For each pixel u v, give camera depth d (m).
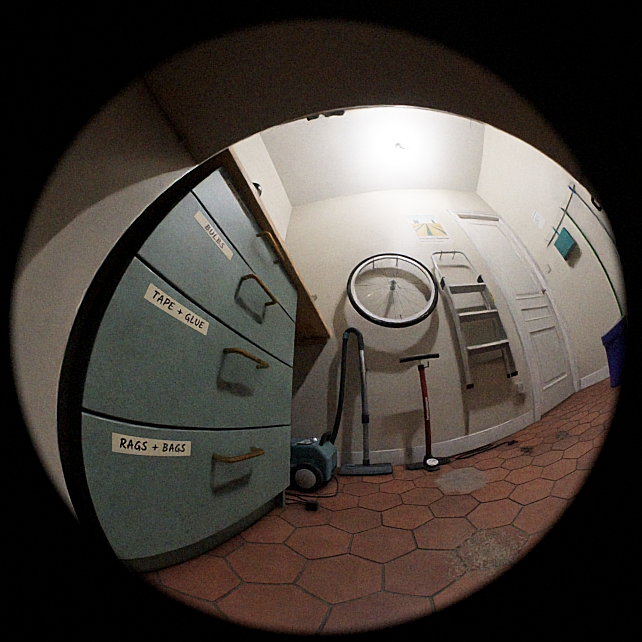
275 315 0.562
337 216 1.947
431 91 0.059
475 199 1.594
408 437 0.883
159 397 0.175
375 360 1.147
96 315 0.131
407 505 0.368
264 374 0.457
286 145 1.498
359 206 1.951
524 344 0.810
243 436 0.327
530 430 0.491
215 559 0.113
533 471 0.173
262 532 0.261
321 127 1.294
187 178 0.316
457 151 1.208
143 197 0.097
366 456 0.809
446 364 0.997
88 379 0.082
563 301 0.659
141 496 0.085
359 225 1.773
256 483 0.317
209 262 0.299
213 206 0.298
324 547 0.217
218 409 0.280
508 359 0.812
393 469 0.757
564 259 0.521
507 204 1.133
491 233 1.353
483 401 0.811
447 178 1.632
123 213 0.081
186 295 0.247
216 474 0.226
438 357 0.938
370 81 0.070
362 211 1.886
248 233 0.436
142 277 0.166
